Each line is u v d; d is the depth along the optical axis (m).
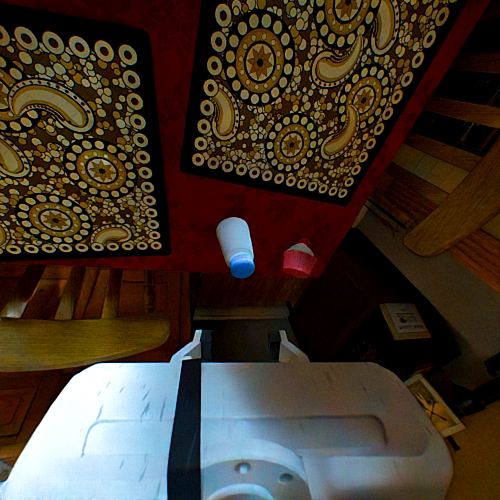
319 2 0.272
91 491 0.091
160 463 0.100
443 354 1.083
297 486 0.100
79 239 0.386
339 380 0.146
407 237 0.554
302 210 0.457
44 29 0.237
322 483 0.094
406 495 0.092
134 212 0.379
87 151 0.312
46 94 0.268
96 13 0.241
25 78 0.256
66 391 0.130
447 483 0.095
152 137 0.318
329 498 0.091
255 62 0.293
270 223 0.459
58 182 0.327
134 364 0.151
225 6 0.256
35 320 0.449
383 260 1.385
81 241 0.389
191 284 1.561
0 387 0.726
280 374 0.148
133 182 0.350
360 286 1.205
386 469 0.094
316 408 0.128
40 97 0.269
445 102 0.486
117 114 0.294
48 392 0.749
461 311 0.893
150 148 0.326
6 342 0.412
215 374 0.146
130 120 0.301
